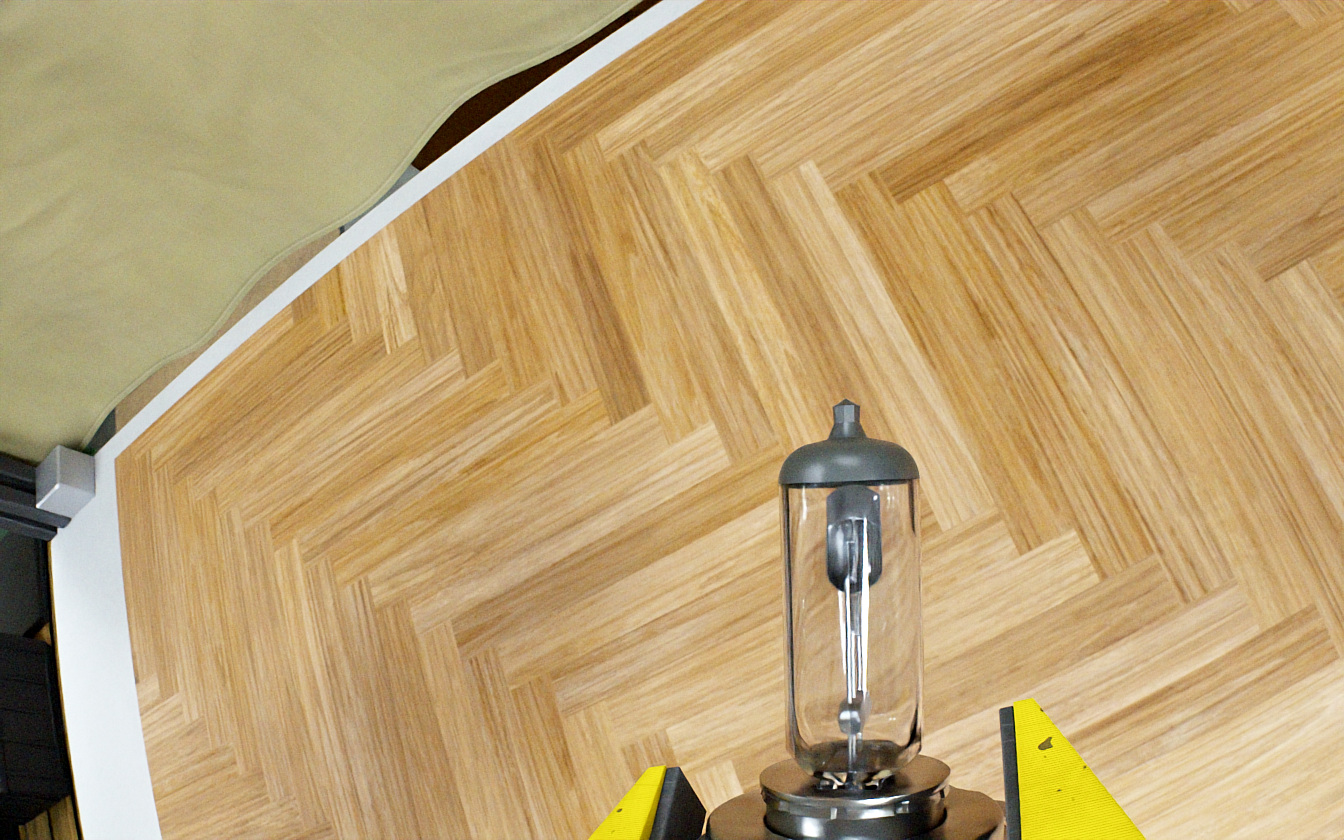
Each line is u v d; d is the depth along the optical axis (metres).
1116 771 0.327
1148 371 0.360
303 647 0.525
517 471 0.486
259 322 0.623
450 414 0.516
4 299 0.550
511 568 0.472
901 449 0.122
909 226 0.424
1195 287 0.359
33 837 1.869
